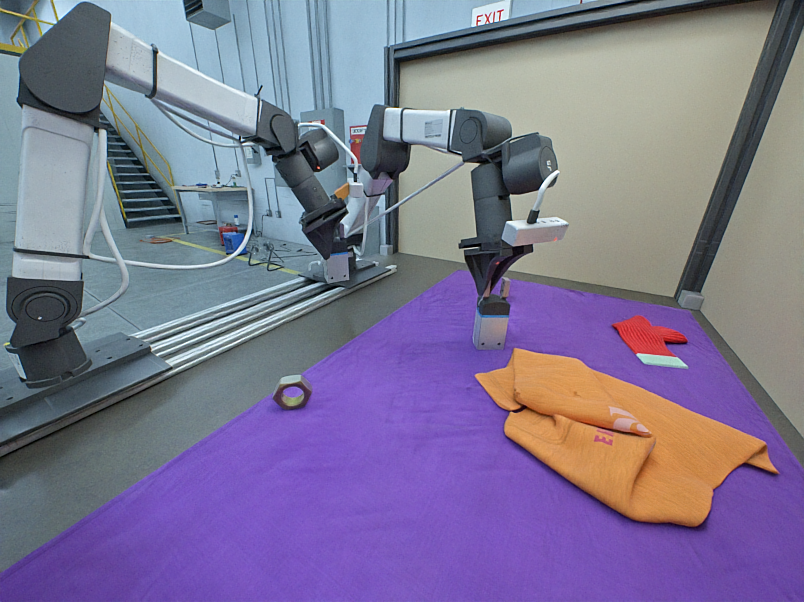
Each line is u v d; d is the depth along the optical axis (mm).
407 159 636
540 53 790
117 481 296
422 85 972
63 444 334
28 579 219
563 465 307
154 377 436
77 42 312
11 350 351
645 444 306
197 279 3183
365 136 597
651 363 505
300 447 340
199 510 272
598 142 787
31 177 326
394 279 903
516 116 865
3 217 4642
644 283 832
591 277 896
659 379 468
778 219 504
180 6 4718
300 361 499
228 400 409
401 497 289
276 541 251
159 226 6277
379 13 3078
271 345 544
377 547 249
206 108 427
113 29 336
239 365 485
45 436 344
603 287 872
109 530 254
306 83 3853
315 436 355
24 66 291
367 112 3510
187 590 218
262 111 474
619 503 270
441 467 320
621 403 389
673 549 249
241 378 454
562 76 782
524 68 818
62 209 350
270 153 549
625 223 812
